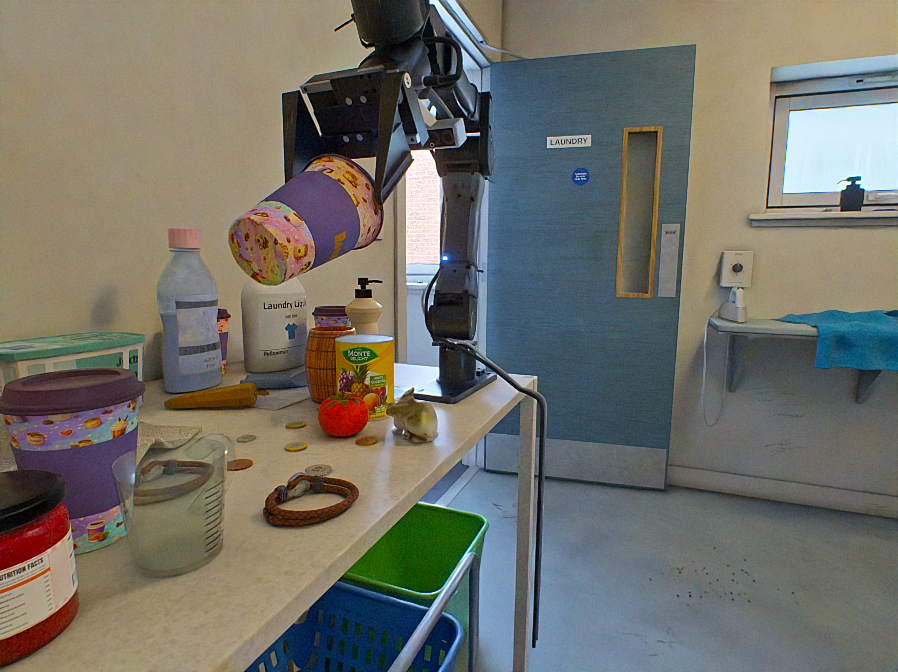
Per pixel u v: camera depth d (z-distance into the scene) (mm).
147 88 792
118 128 753
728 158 2189
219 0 909
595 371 2369
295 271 353
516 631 943
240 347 1011
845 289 2086
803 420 2205
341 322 914
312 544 344
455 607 1269
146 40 785
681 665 1320
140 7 771
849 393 2126
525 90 2283
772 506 2221
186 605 279
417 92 478
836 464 2177
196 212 894
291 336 920
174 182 849
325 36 1201
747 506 2221
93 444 316
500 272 2425
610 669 1308
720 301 2273
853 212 2011
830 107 2204
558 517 2119
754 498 2300
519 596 931
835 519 2102
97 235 735
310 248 355
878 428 2101
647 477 2369
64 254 694
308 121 441
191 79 866
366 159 1405
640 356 2306
